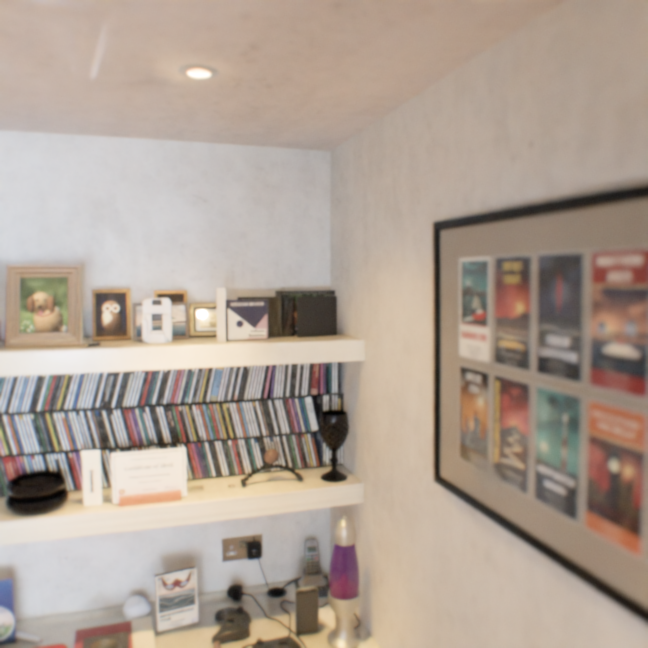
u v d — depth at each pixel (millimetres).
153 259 1889
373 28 1032
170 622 1790
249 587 2051
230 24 1014
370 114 1587
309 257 2053
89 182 1812
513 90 1051
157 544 1951
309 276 2057
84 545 1877
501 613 1117
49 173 1774
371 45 1109
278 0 925
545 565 992
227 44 1103
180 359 1609
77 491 1720
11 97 1406
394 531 1595
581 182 896
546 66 963
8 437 1653
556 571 965
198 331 1851
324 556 2146
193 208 1918
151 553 1947
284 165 2003
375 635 1740
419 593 1455
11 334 1547
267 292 2014
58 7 936
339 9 957
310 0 925
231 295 1976
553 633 972
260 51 1139
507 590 1098
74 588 1875
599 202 817
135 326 1745
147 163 1863
